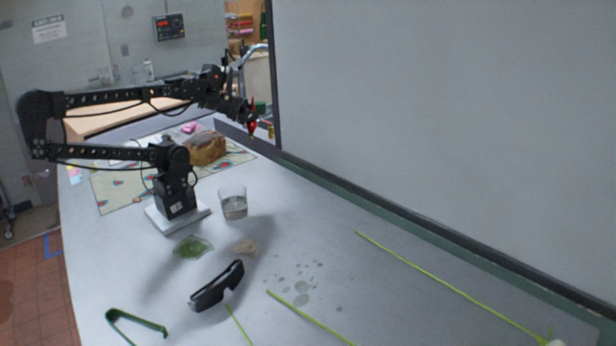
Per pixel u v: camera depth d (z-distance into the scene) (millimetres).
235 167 1154
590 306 464
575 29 392
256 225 836
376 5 702
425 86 676
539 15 436
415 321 532
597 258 447
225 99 890
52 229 2318
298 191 981
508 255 617
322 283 641
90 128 1571
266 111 1782
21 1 1992
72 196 1009
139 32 2879
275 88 1122
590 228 454
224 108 894
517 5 461
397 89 738
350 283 635
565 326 444
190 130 1541
